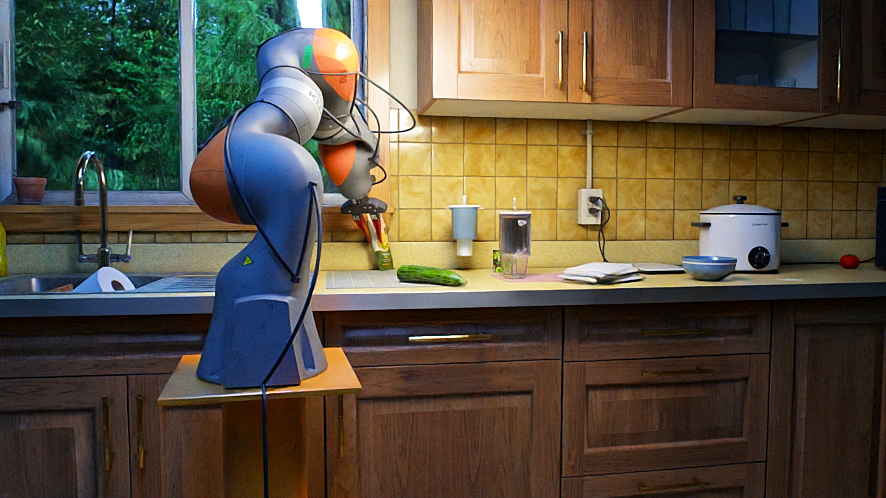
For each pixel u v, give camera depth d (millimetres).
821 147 2408
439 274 1656
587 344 1667
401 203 2151
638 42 1916
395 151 2140
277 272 1149
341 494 1576
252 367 1093
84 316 1458
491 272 2049
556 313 1647
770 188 2380
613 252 2262
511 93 1857
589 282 1700
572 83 1886
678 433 1726
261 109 1258
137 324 1478
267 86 1317
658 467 1716
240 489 1166
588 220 2220
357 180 1838
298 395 1086
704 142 2327
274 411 1164
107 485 1482
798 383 1784
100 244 1899
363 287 1621
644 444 1714
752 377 1751
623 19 1905
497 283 1738
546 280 1795
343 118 1614
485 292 1572
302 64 1436
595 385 1676
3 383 1434
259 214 1152
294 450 1195
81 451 1473
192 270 2028
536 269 2156
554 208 2241
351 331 1567
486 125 2188
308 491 1562
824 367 1790
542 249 2218
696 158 2324
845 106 2044
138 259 1999
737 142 2348
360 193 1876
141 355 1486
